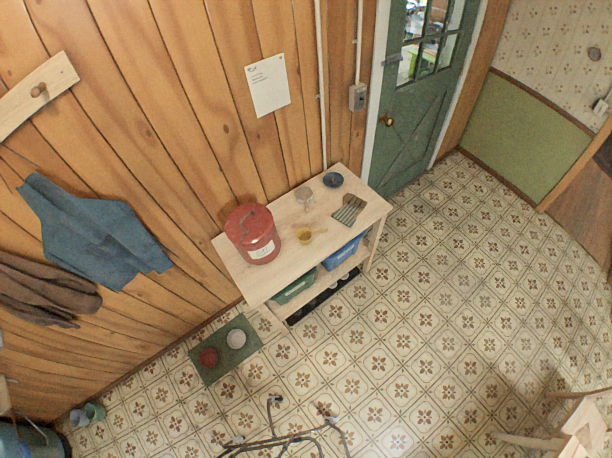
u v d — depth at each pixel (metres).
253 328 1.735
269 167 1.121
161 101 0.650
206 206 1.043
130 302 1.111
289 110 0.968
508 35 1.450
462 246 1.962
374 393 1.467
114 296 1.016
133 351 1.399
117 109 0.581
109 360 1.292
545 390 1.305
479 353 1.524
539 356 1.441
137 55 0.521
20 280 0.571
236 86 0.767
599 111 1.149
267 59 0.758
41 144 0.482
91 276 0.810
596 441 0.713
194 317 1.596
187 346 1.679
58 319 0.746
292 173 1.246
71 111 0.495
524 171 2.018
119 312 1.101
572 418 0.852
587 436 0.754
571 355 1.389
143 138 0.688
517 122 1.832
